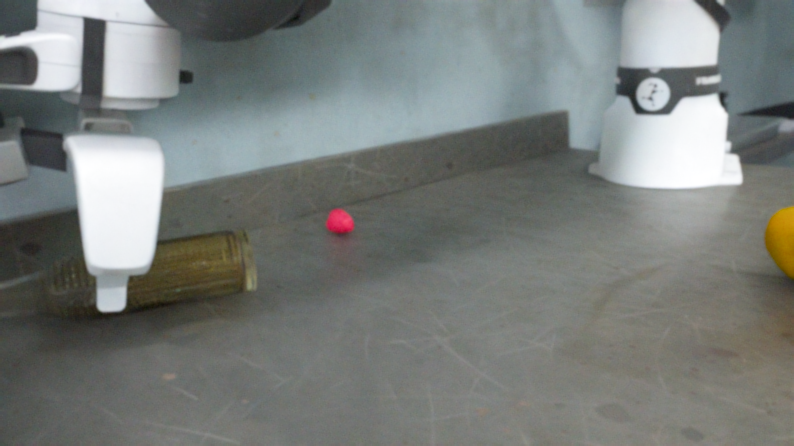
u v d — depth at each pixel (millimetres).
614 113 885
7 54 419
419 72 900
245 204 726
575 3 1124
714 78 821
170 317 516
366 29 826
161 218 662
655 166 837
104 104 452
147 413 384
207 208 695
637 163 849
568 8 1112
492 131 997
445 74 935
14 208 587
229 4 352
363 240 684
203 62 686
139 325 504
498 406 374
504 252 628
